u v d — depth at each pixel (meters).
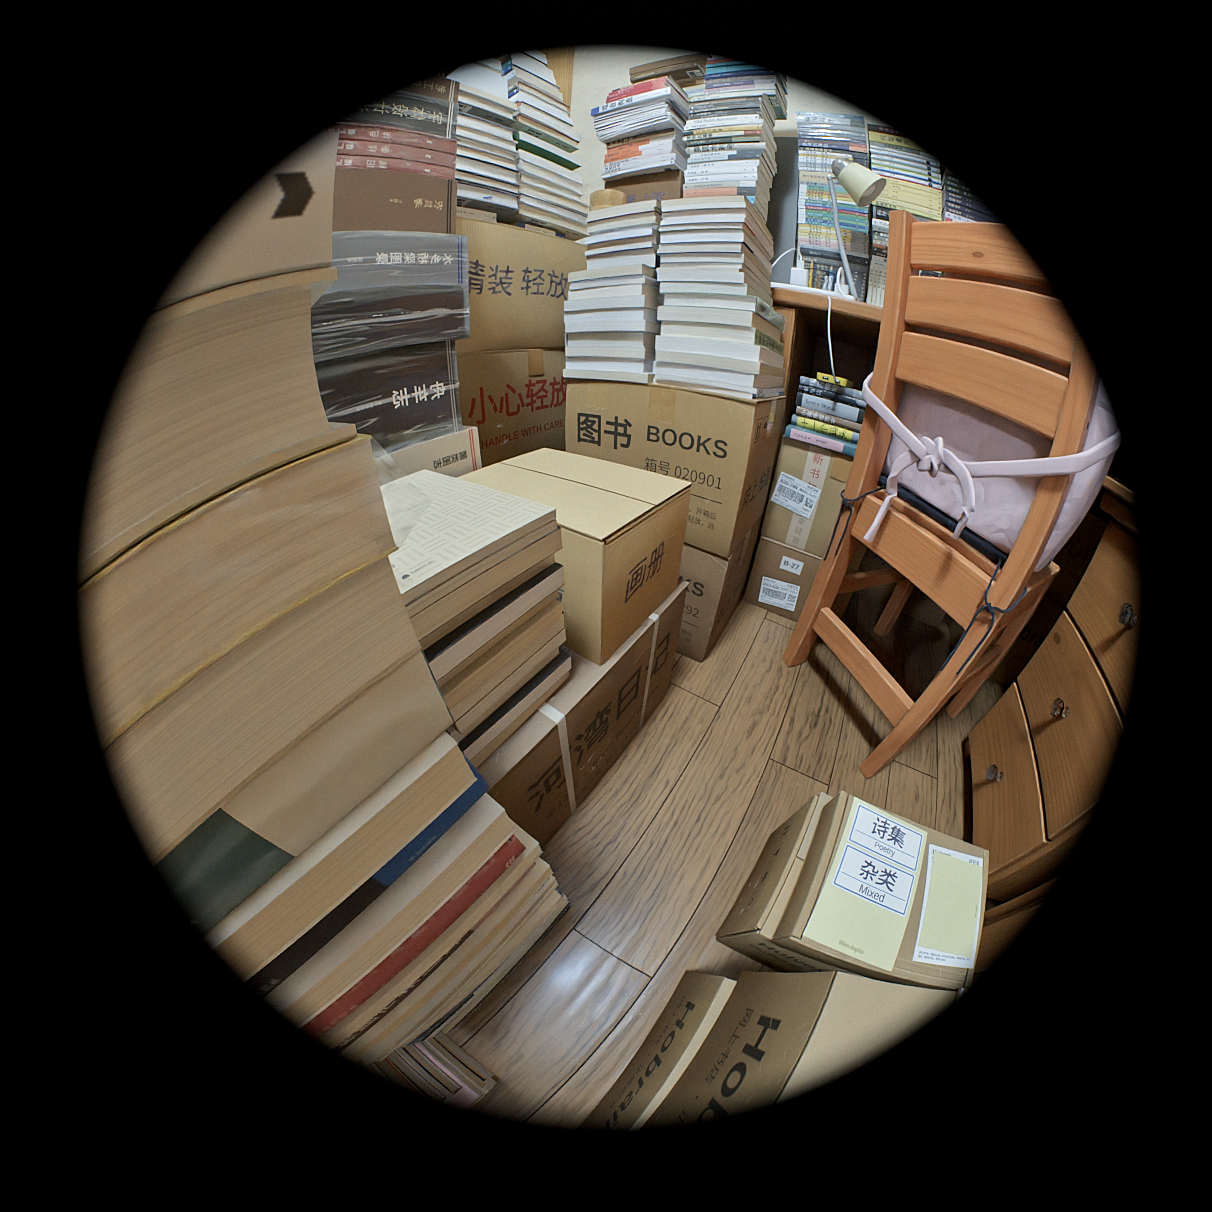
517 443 0.761
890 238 0.281
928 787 0.478
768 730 0.629
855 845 0.264
